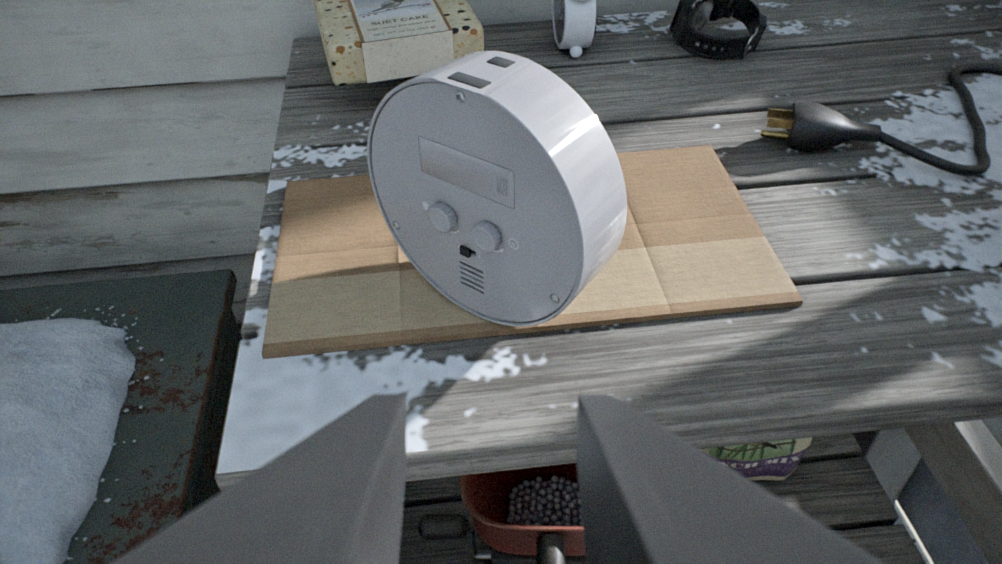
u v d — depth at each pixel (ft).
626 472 0.285
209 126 2.487
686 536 0.234
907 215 1.567
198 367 2.163
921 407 1.230
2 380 2.015
